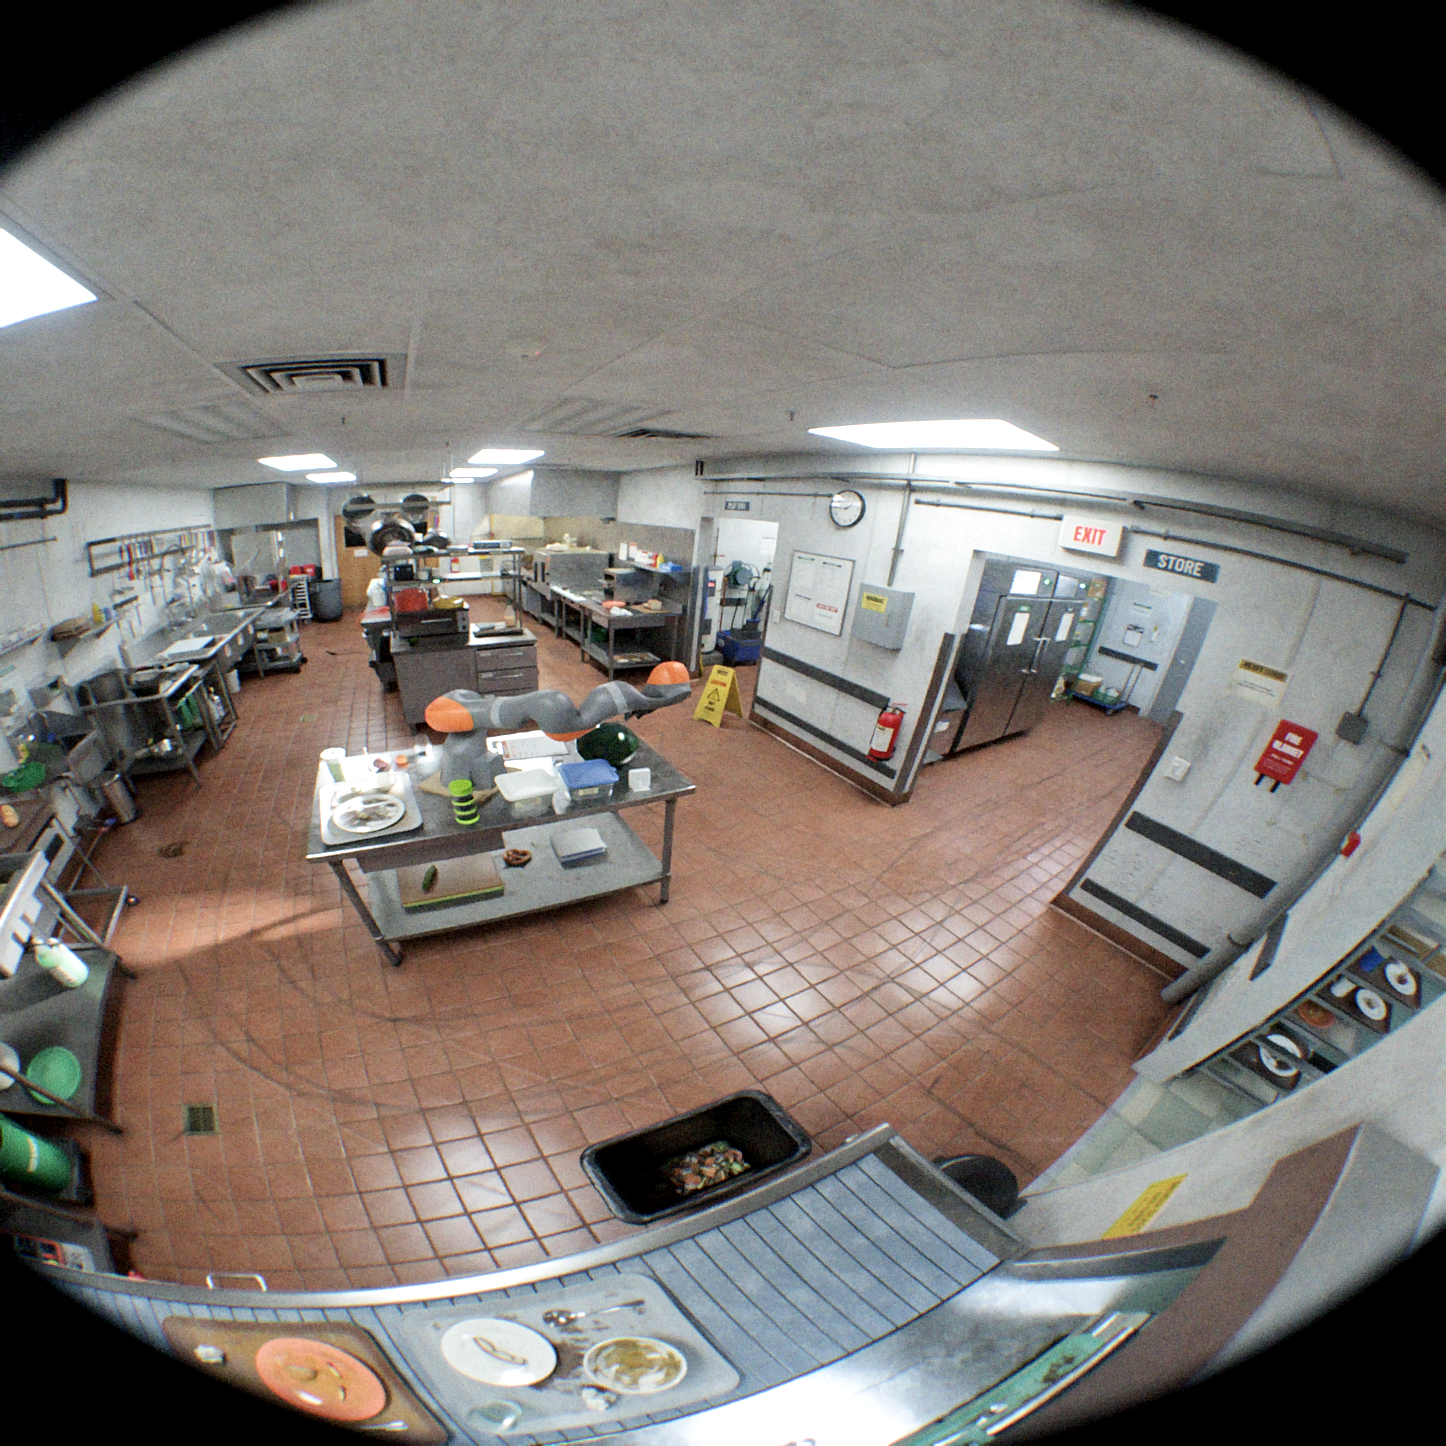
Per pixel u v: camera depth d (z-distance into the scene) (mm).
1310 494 1136
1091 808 3527
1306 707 1350
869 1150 676
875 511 3109
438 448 3450
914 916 2439
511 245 558
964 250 493
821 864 2851
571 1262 401
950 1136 1215
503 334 1048
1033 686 4331
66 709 1961
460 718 1702
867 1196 578
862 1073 1539
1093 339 701
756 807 3400
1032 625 3820
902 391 1450
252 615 4633
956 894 2607
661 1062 1575
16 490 1237
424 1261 596
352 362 1097
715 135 274
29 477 1275
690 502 4951
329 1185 781
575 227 514
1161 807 1953
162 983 1338
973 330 828
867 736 3592
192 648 3387
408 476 6257
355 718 4172
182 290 400
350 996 1628
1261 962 1096
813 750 4100
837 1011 1854
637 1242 462
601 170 350
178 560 3749
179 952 1537
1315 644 1284
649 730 4436
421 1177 928
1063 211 312
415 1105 1214
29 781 1306
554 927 2233
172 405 1075
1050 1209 603
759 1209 560
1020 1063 1511
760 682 4556
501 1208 877
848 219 463
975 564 2679
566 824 2686
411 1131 1103
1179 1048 1215
